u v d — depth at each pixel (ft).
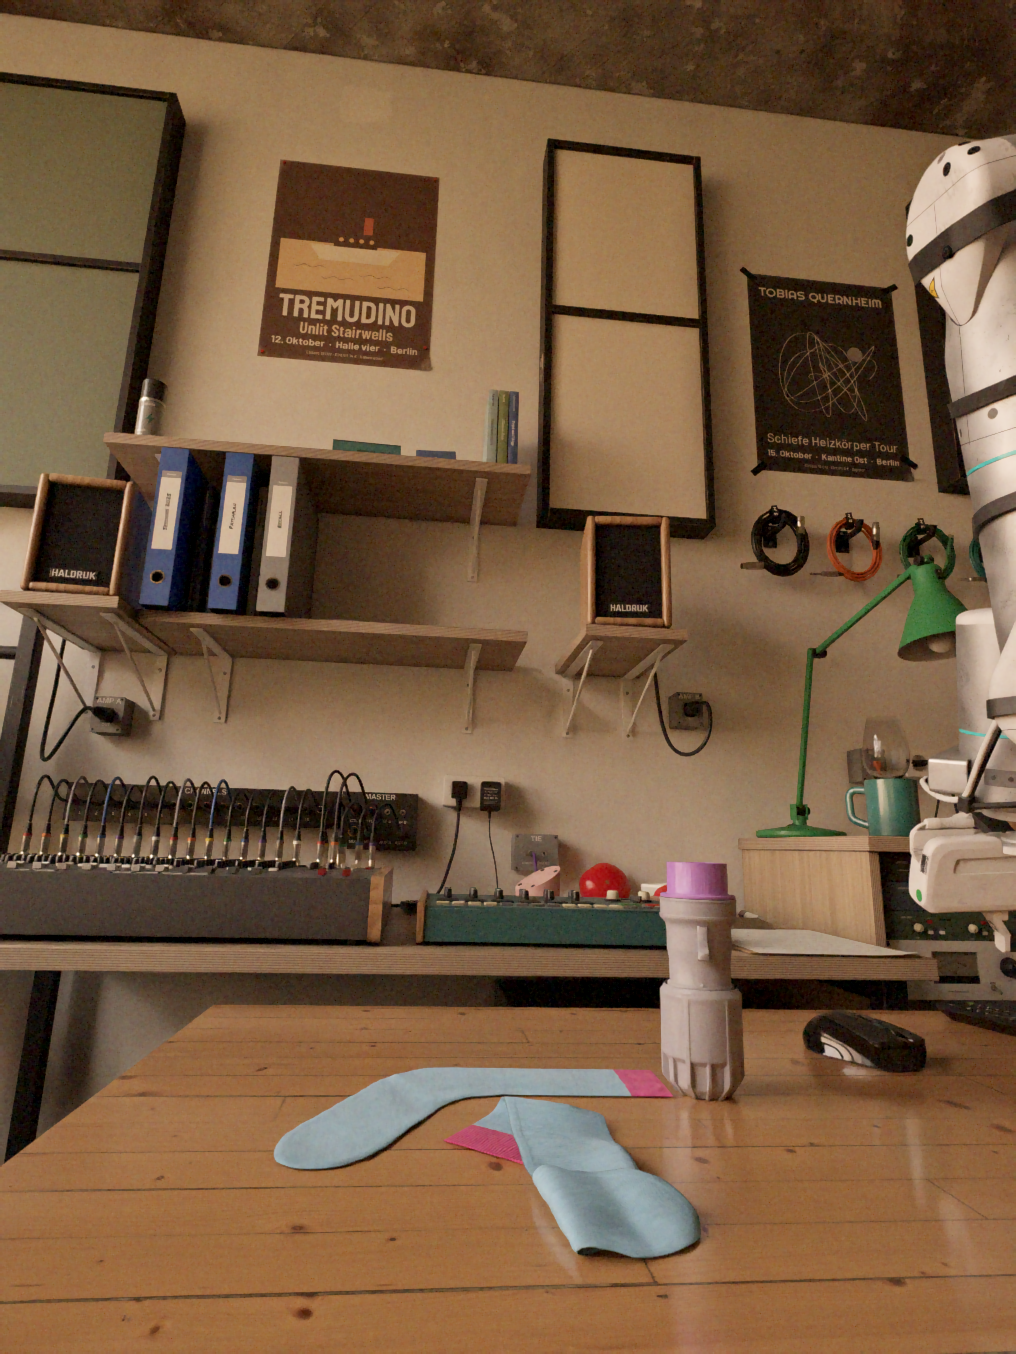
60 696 5.172
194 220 6.140
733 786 5.534
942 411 6.298
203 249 6.087
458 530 5.765
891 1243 1.099
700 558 5.929
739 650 5.785
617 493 5.718
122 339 5.586
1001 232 1.791
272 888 2.977
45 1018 4.466
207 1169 1.279
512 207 6.504
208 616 4.548
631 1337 0.870
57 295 5.600
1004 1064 2.085
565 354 5.956
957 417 2.010
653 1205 1.137
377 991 4.958
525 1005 3.985
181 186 6.200
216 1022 2.305
